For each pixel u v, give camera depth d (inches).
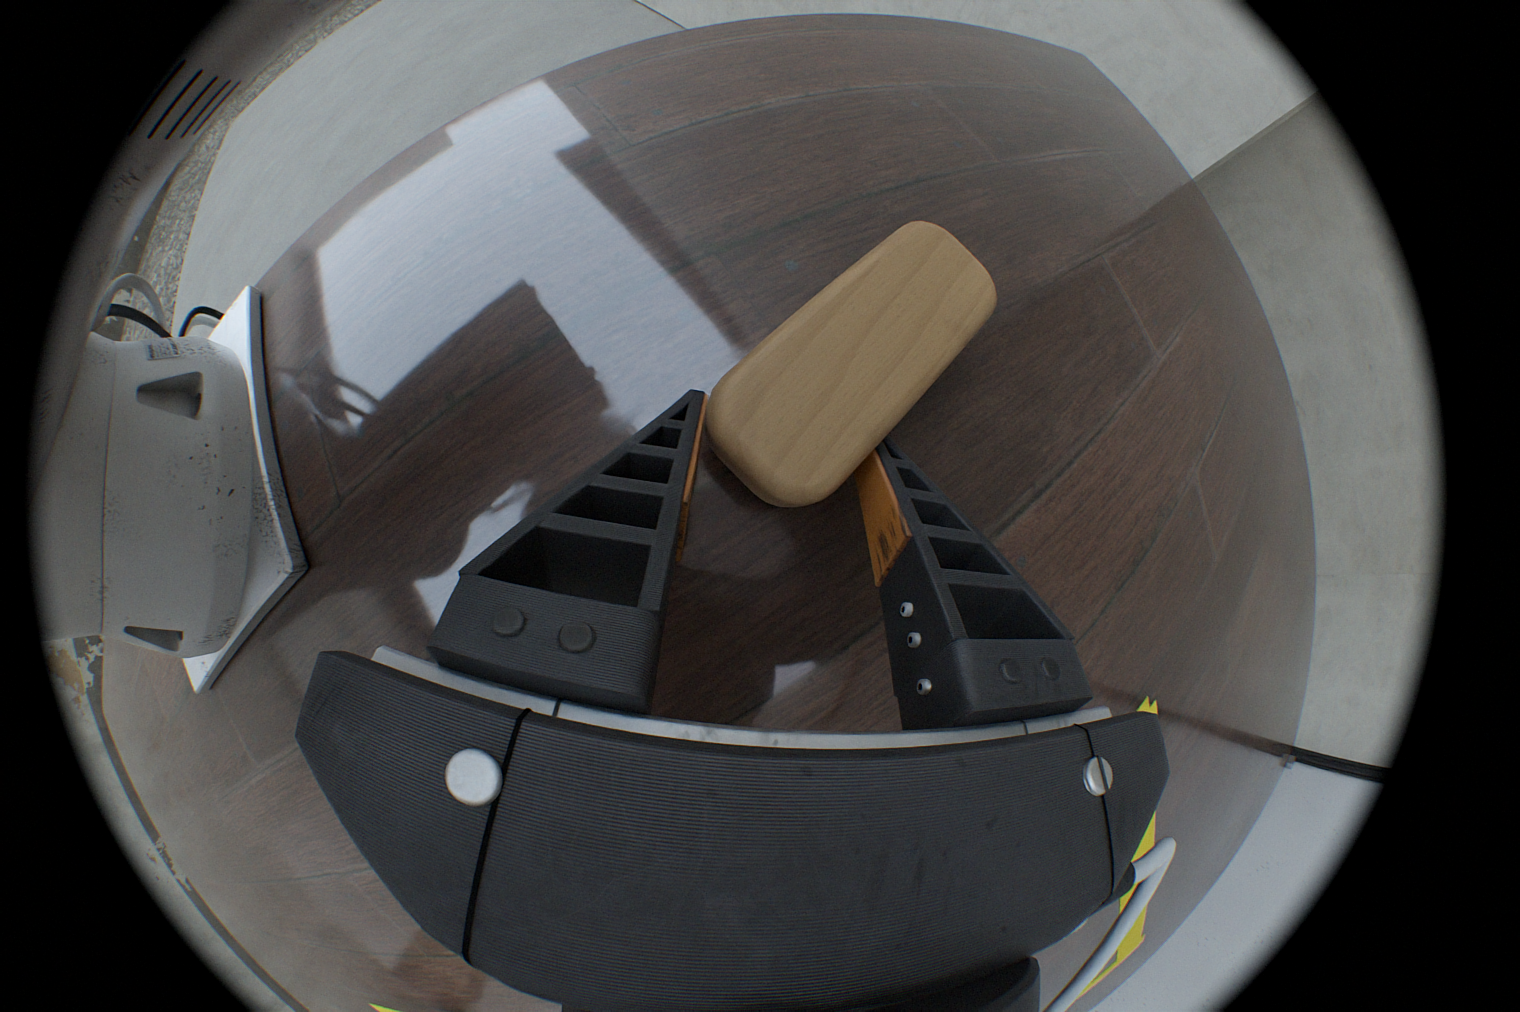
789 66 5.60
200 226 29.69
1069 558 5.35
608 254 5.01
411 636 4.44
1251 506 6.30
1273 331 14.88
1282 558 6.63
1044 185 5.98
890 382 3.78
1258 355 7.07
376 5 37.26
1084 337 5.70
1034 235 5.77
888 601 3.28
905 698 2.67
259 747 3.76
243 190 31.94
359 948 3.32
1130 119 7.38
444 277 4.78
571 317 4.91
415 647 4.43
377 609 4.40
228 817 3.13
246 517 3.68
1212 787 5.77
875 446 3.82
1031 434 5.41
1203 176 13.42
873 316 3.82
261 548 3.78
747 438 3.62
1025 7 11.60
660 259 5.06
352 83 35.70
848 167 5.46
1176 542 5.71
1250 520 6.26
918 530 3.11
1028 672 2.16
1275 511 6.61
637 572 2.72
